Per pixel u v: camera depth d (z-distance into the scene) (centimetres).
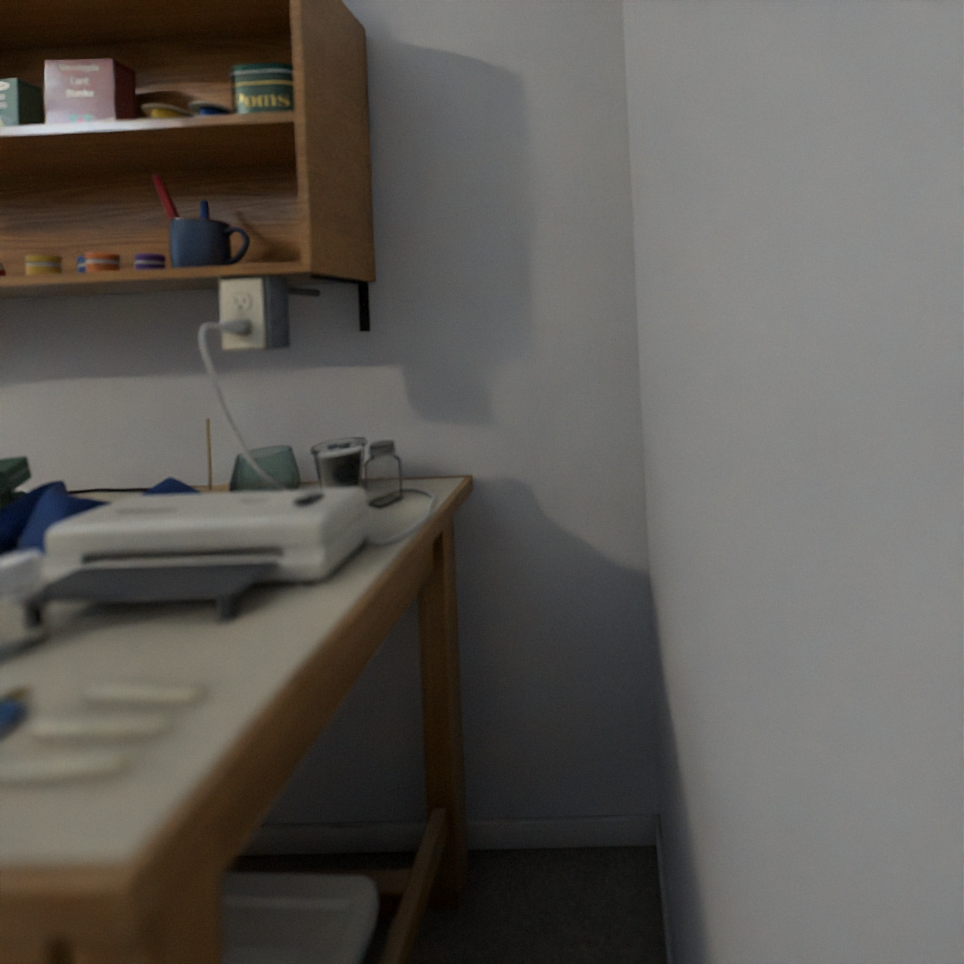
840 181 11.3
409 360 87.3
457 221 87.3
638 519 86.3
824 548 13.1
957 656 8.1
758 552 19.2
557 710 86.4
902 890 10.1
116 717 34.1
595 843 85.0
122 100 79.3
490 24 87.4
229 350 68.5
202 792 28.3
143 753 31.1
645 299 67.4
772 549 17.5
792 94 13.8
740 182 19.4
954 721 8.2
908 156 8.8
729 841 27.3
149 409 88.1
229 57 85.3
